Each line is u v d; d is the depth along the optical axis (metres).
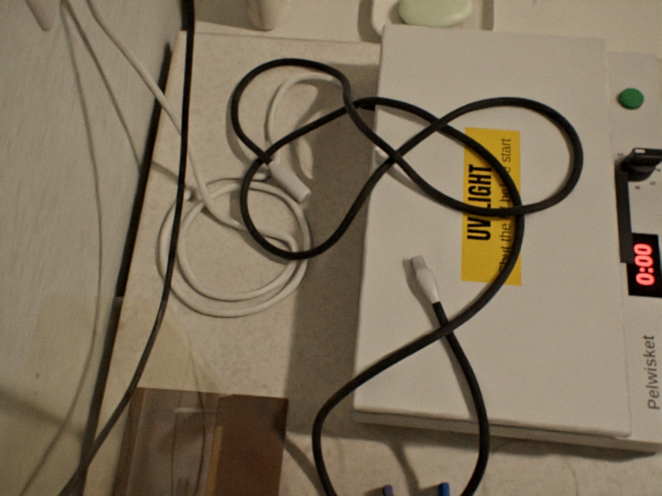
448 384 0.449
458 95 0.533
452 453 0.490
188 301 0.528
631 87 0.554
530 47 0.550
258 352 0.518
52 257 0.435
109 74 0.510
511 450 0.491
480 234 0.488
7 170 0.373
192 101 0.603
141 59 0.579
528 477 0.484
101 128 0.501
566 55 0.546
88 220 0.488
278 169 0.559
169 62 0.660
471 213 0.490
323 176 0.575
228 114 0.598
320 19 0.686
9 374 0.392
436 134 0.520
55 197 0.433
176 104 0.602
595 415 0.441
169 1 0.648
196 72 0.615
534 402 0.444
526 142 0.517
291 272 0.538
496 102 0.523
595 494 0.480
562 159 0.511
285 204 0.565
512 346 0.458
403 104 0.517
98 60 0.487
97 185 0.500
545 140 0.517
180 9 0.687
